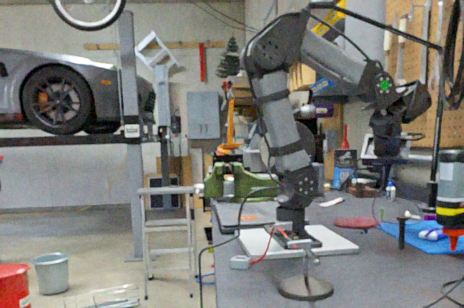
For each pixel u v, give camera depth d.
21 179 6.963
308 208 1.295
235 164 1.308
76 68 4.227
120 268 3.787
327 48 0.799
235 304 0.559
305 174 0.815
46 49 6.654
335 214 1.182
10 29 6.572
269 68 0.758
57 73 4.235
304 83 2.094
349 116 2.044
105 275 3.599
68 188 7.036
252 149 1.980
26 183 6.979
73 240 4.949
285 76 0.783
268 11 4.339
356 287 0.609
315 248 0.780
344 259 0.748
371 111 1.770
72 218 6.425
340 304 0.549
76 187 7.042
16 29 6.577
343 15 1.557
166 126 6.484
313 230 0.931
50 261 3.336
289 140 0.807
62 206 7.092
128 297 3.071
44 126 4.313
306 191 0.821
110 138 4.313
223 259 0.771
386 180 0.991
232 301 0.570
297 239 0.642
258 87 0.789
